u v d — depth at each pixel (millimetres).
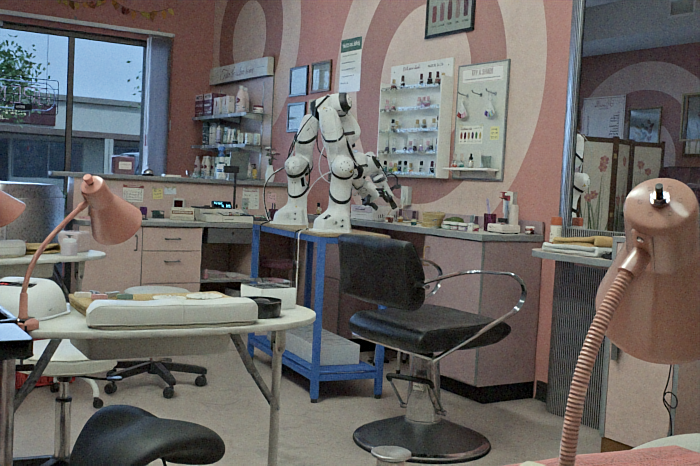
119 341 2175
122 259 5636
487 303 4327
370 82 5921
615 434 3433
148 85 7867
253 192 6621
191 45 8148
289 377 4729
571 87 4161
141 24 7882
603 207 3994
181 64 8111
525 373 4502
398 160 5599
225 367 4897
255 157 7404
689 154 3606
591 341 700
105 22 7709
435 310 3742
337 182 4346
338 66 6285
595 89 4044
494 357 4380
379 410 4132
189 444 1977
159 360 4361
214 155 8159
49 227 5742
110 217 2081
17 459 2837
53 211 5771
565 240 3905
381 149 5677
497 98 4800
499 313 4375
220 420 3822
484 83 4894
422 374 3579
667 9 3708
